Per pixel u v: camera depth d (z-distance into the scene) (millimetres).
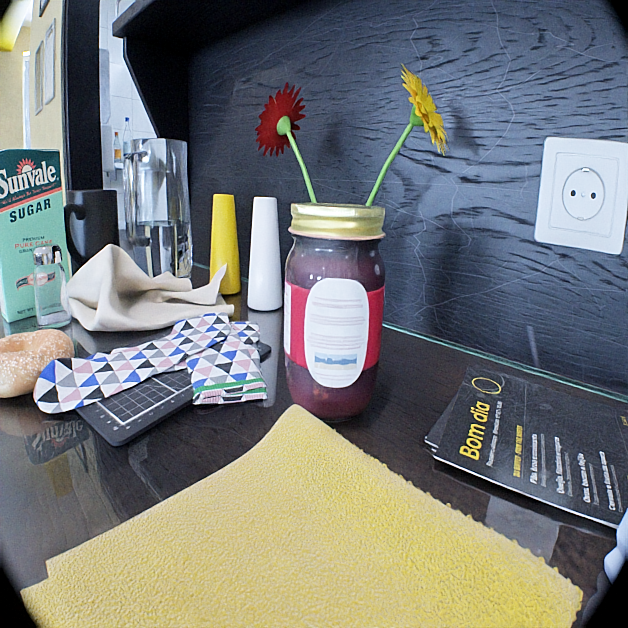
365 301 229
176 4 477
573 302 315
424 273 417
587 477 192
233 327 394
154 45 619
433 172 393
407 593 130
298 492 179
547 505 190
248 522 161
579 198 299
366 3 415
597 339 304
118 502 183
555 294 326
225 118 626
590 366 311
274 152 555
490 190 355
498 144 343
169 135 676
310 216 224
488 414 259
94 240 508
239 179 622
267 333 423
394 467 223
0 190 358
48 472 194
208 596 128
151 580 130
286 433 210
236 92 597
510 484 192
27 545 146
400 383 325
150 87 628
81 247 504
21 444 212
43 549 147
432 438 235
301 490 180
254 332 385
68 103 1389
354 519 162
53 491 182
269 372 333
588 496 178
